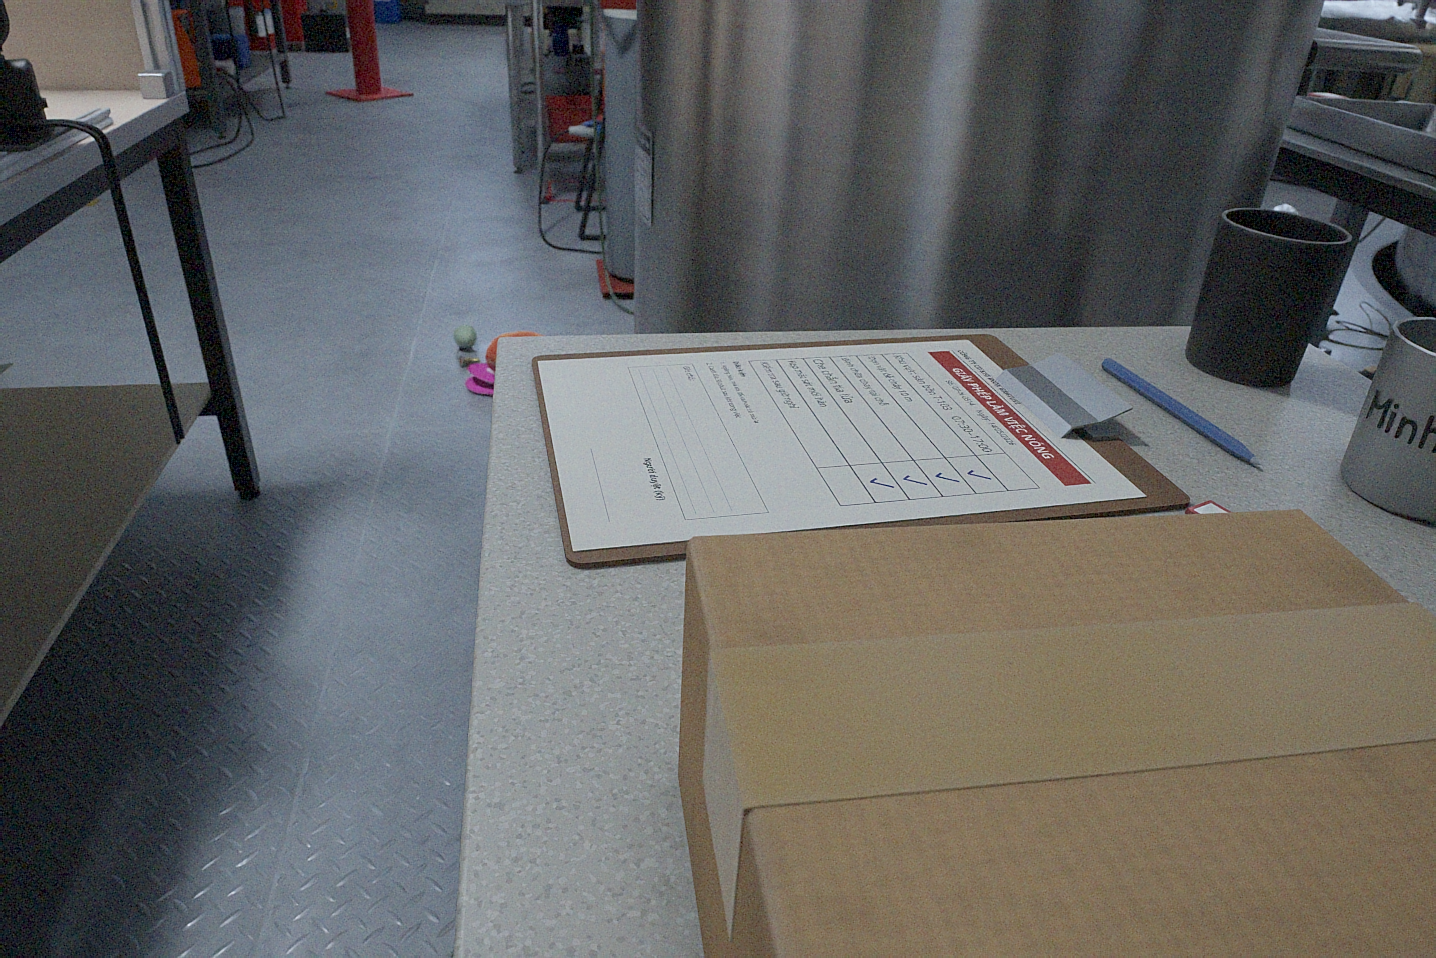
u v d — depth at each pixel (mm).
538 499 472
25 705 1332
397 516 1793
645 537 442
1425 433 474
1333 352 2762
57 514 1340
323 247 3118
